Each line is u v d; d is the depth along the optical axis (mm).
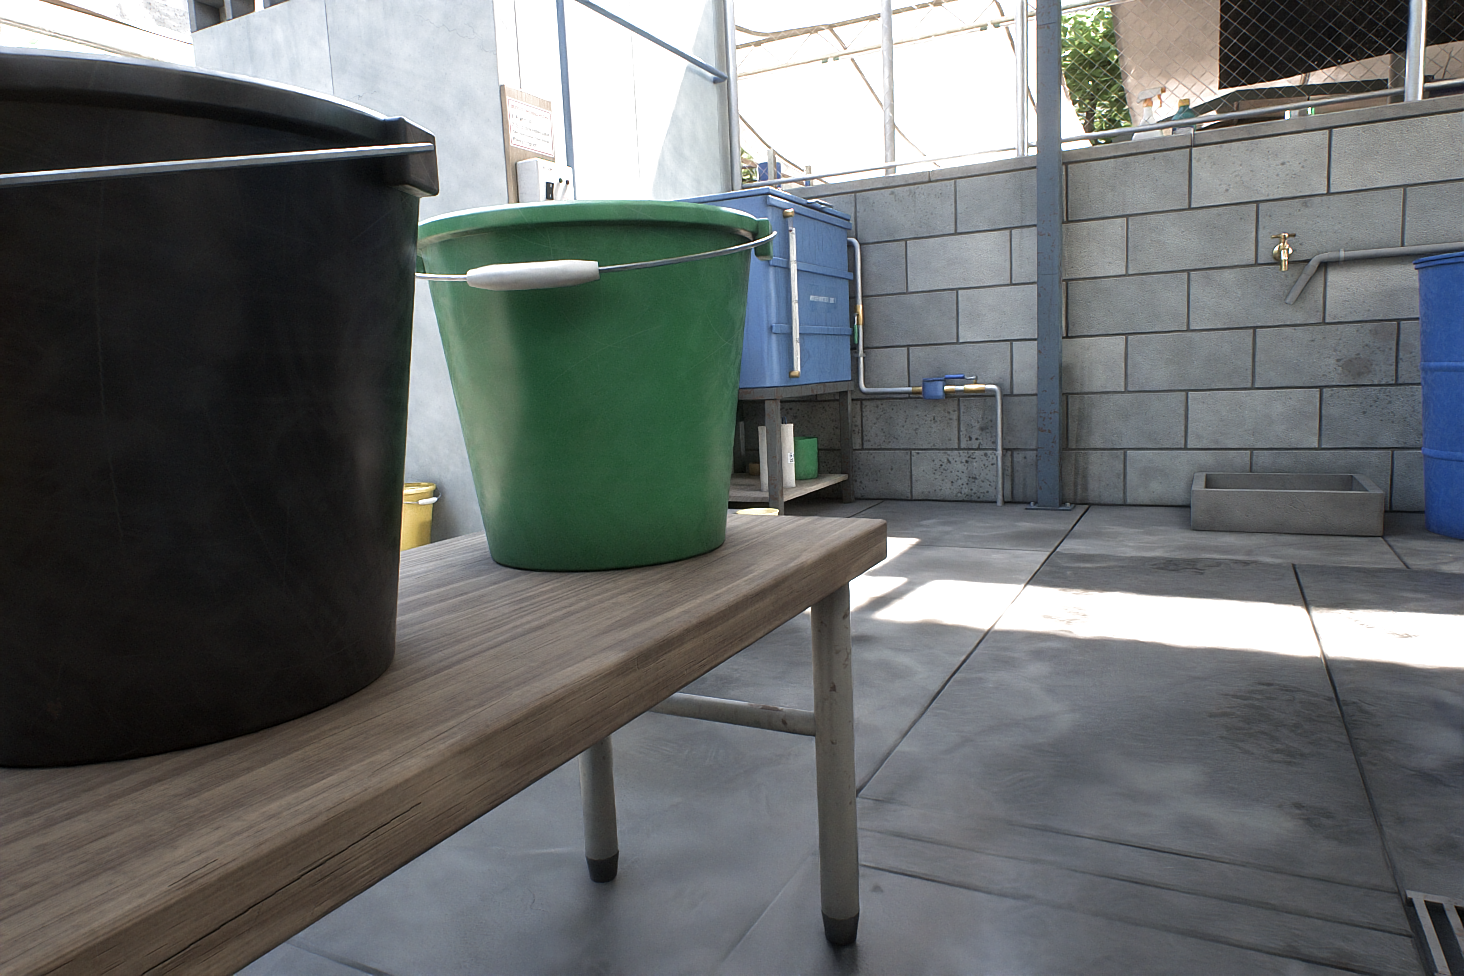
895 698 1590
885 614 2120
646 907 1000
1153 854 1062
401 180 417
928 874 1043
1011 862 1059
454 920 996
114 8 4266
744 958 906
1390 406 3038
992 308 3572
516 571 734
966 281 3603
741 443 4025
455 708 433
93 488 360
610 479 700
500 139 2803
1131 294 3344
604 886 1049
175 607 382
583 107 3147
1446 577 2217
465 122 2854
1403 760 1269
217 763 382
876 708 1548
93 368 351
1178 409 3324
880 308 3772
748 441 4127
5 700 376
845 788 898
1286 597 2107
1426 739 1332
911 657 1805
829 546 777
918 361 3730
